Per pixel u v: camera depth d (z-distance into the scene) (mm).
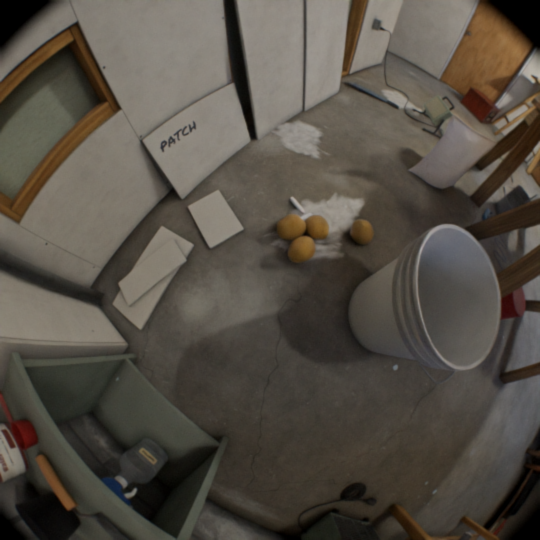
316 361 619
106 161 428
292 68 612
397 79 1139
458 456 489
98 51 168
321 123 870
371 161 813
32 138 221
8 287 240
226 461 533
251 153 806
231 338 634
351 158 812
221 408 581
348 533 338
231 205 741
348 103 938
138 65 280
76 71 195
